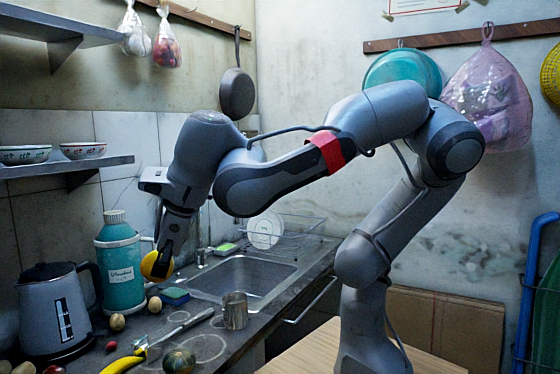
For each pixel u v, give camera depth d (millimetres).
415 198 727
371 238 757
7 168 744
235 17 1672
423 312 1597
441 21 1433
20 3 906
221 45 1600
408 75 1403
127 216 1221
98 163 922
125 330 1012
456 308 1528
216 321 1054
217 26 1534
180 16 1351
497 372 1500
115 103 1159
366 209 1723
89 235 1103
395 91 628
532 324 1473
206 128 609
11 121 898
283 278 1493
